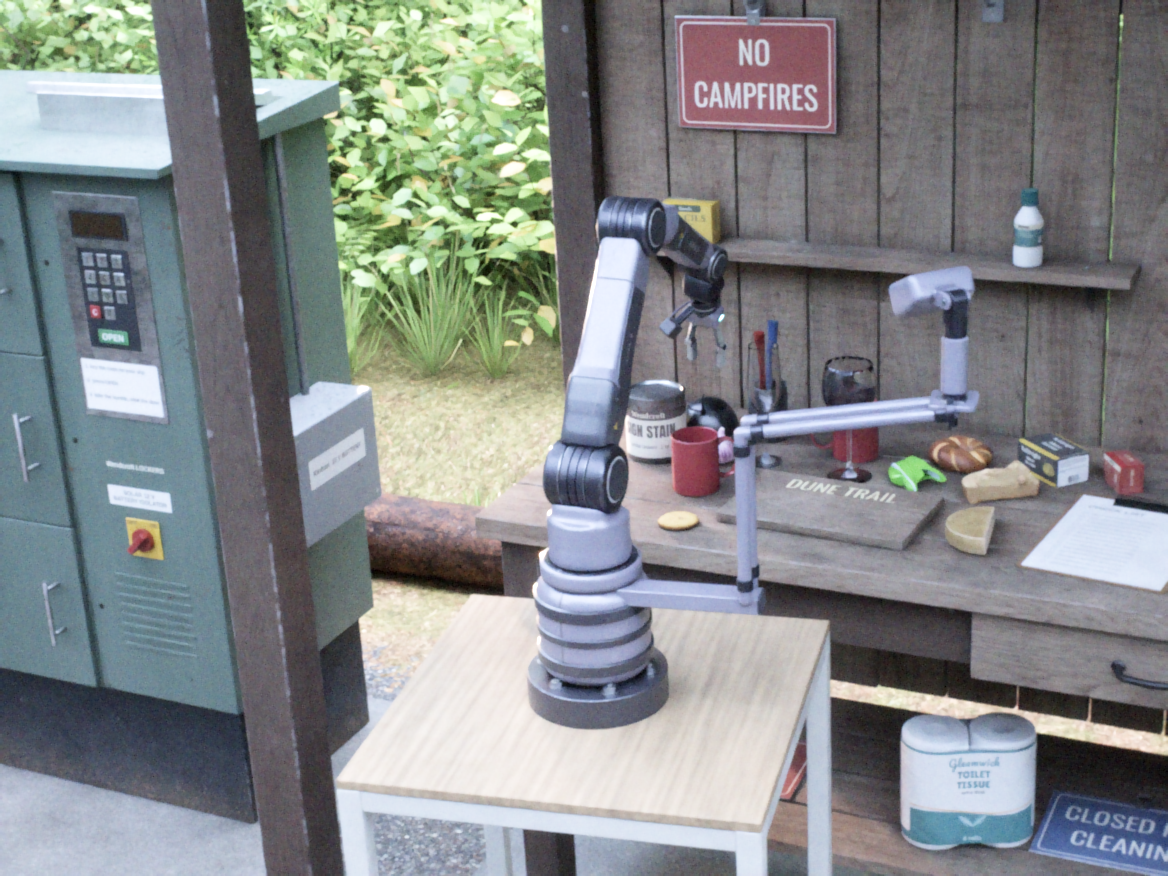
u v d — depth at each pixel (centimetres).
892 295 244.2
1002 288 334.0
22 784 416.6
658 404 335.2
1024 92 320.5
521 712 273.0
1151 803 326.8
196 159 257.0
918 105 329.4
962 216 332.7
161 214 345.4
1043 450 320.9
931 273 240.6
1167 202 316.2
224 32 252.2
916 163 333.1
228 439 271.7
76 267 358.6
